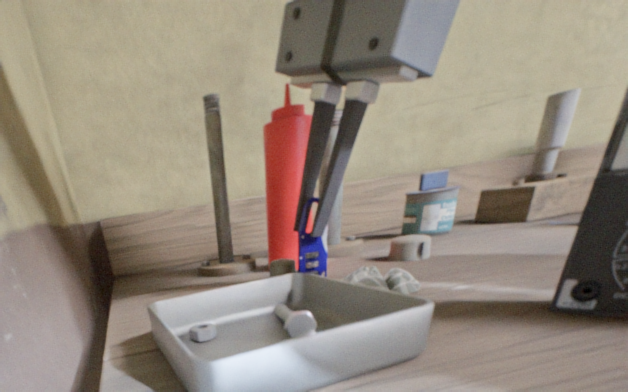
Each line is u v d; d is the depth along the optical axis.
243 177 0.594
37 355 0.202
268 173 0.397
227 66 0.523
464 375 0.162
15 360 0.168
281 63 0.287
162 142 0.548
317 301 0.262
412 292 0.288
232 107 0.547
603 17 0.601
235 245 0.618
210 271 0.469
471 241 0.447
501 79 0.611
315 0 0.253
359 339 0.160
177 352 0.171
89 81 0.498
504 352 0.176
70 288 0.347
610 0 0.591
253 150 0.579
